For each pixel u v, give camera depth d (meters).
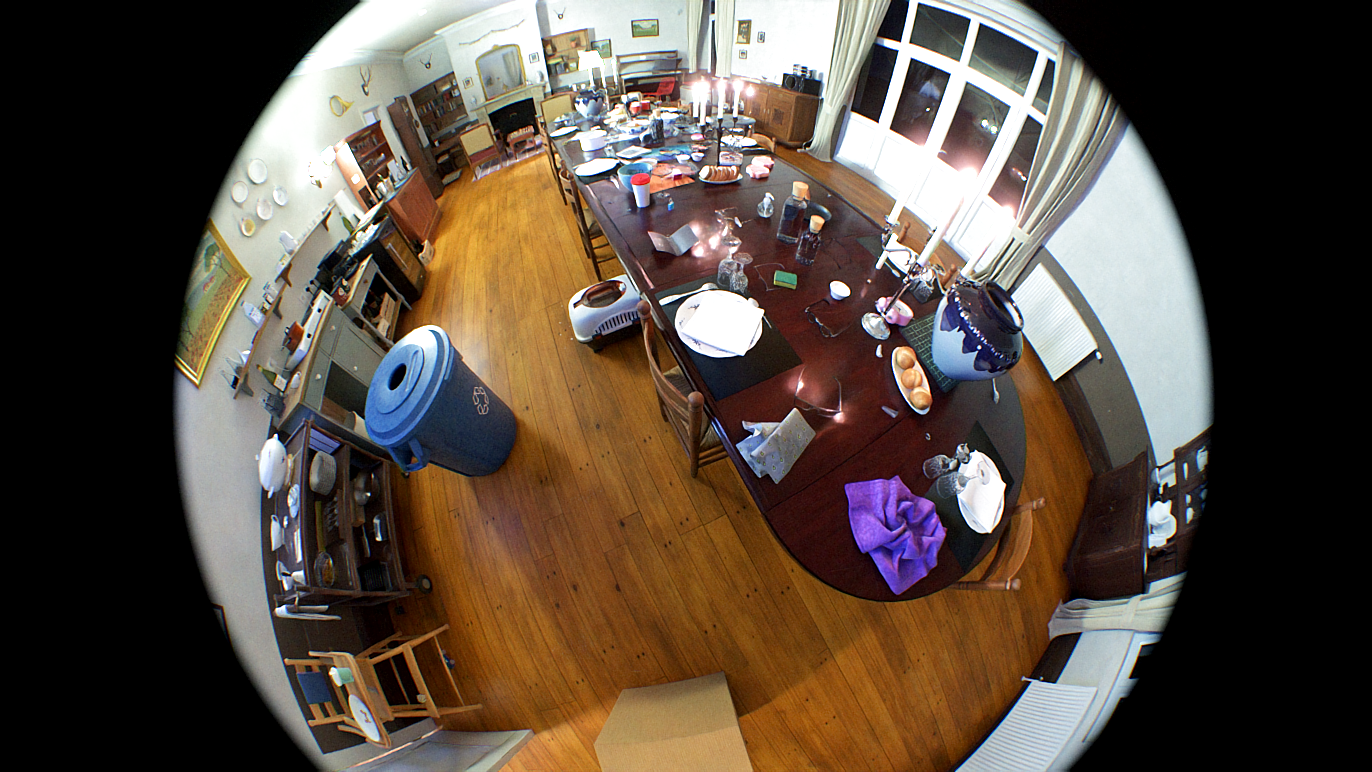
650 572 1.291
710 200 1.280
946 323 0.720
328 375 1.031
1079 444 1.468
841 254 1.120
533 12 1.768
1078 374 1.408
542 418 1.617
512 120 3.974
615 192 1.338
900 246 1.151
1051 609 0.885
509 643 1.082
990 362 0.618
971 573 1.178
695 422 0.803
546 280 2.109
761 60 2.938
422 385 0.872
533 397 1.674
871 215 2.663
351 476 1.207
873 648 1.076
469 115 3.136
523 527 1.358
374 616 0.875
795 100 2.707
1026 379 1.783
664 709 0.806
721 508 1.424
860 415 0.803
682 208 1.242
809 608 1.202
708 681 1.002
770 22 2.145
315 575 0.553
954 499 0.682
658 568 1.300
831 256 1.108
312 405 0.783
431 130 2.957
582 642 1.126
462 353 1.829
